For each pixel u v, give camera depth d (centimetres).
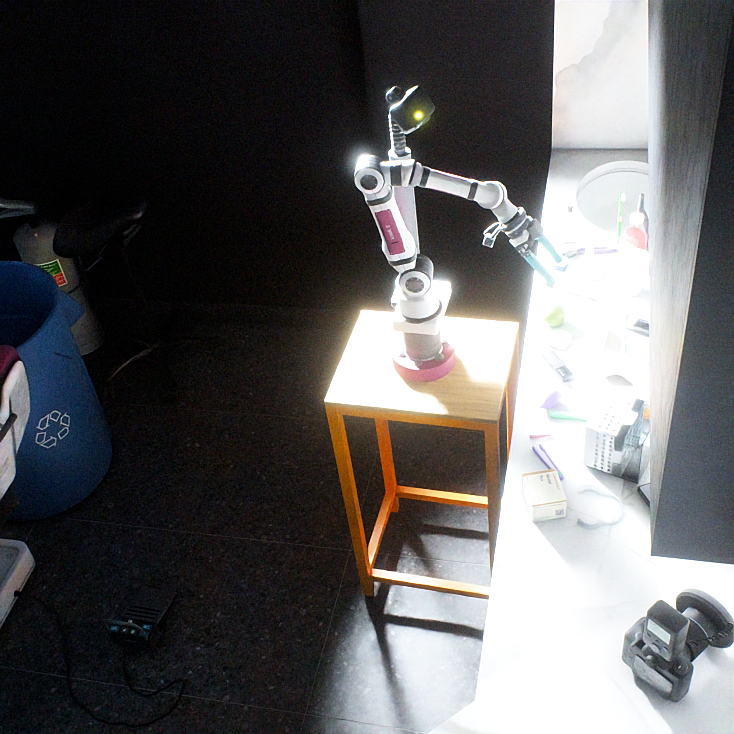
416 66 306.4
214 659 294.5
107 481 356.6
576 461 213.2
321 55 323.4
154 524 338.2
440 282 245.2
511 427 282.5
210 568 320.8
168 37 331.3
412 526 324.2
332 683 283.8
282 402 377.7
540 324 249.6
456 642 289.2
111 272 416.3
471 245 350.4
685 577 187.7
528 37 291.8
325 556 319.0
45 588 322.6
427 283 228.0
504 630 183.6
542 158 319.4
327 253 382.6
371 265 381.9
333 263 385.5
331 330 407.8
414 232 233.5
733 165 82.0
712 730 164.4
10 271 336.1
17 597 318.6
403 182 211.1
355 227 370.5
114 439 373.1
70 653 302.2
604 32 284.8
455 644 288.7
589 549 195.2
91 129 365.6
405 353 246.5
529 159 320.7
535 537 199.0
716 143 81.0
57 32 339.5
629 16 279.9
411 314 233.8
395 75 310.1
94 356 413.4
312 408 373.2
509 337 253.8
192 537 331.7
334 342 401.6
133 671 294.7
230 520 335.5
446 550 315.1
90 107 358.7
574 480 209.2
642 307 250.0
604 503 203.6
